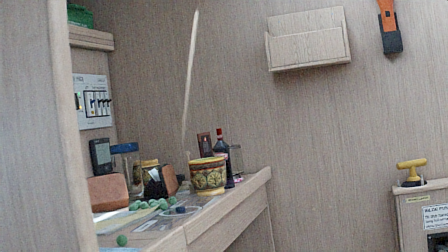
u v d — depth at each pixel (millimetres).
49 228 485
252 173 1630
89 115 1499
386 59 1547
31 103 481
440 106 1527
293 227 1617
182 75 1653
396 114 1550
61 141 474
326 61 1478
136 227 977
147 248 709
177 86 1658
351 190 1583
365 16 1551
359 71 1562
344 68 1569
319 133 1591
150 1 1661
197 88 1647
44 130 480
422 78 1532
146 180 1519
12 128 487
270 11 1598
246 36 1614
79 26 1526
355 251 1589
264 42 1605
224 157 1357
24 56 481
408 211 1472
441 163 1534
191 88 1650
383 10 1499
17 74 483
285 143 1609
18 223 491
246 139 1628
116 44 1687
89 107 1502
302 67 1510
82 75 1497
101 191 1205
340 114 1578
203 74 1642
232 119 1633
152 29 1664
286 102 1603
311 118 1593
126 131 1695
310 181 1602
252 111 1621
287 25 1581
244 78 1621
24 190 488
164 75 1663
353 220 1586
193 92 1650
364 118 1566
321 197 1599
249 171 1632
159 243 745
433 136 1535
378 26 1546
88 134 1512
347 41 1467
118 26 1684
